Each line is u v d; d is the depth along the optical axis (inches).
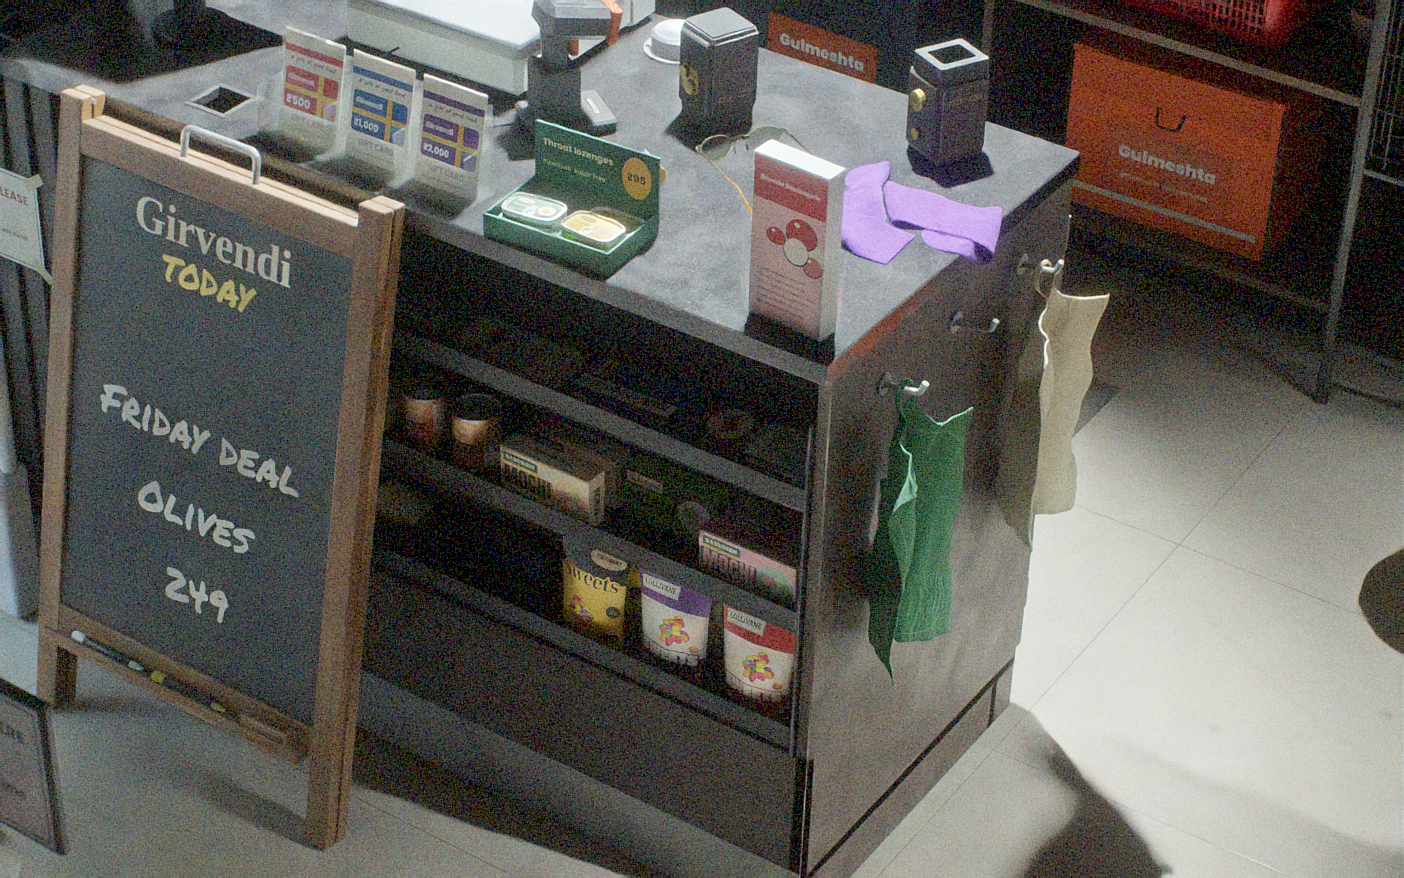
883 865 153.97
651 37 153.07
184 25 153.44
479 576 153.04
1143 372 194.57
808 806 144.77
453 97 138.43
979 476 149.30
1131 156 200.93
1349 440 188.58
